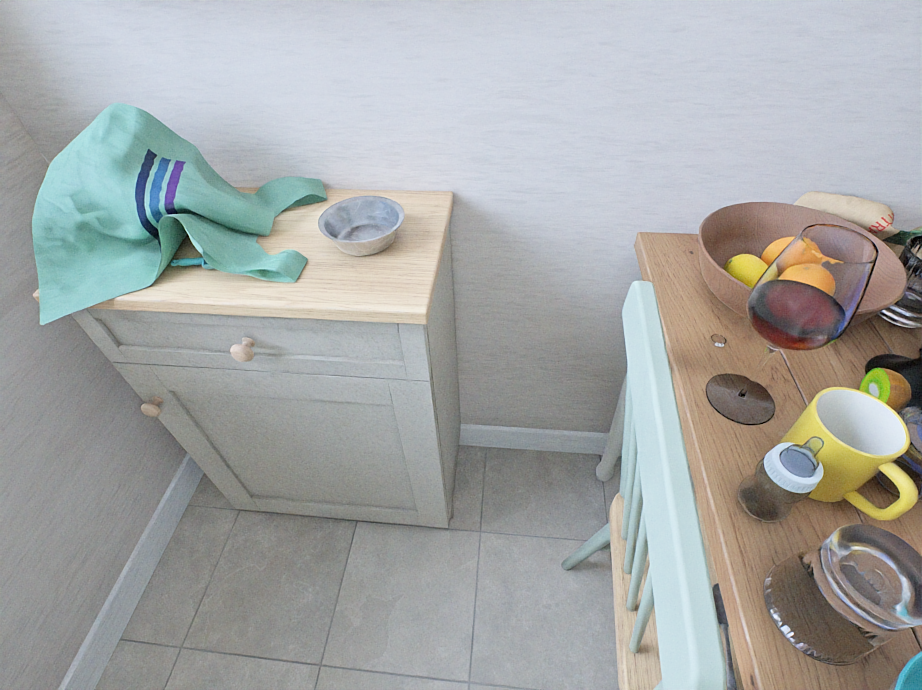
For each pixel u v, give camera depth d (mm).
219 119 791
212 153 838
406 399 802
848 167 745
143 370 818
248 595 1155
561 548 1212
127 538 1125
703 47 649
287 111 771
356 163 825
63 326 934
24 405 862
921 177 743
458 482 1347
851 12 603
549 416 1306
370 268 692
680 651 307
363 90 736
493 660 1048
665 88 691
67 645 972
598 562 1186
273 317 689
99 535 1043
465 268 967
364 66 711
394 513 1145
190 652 1074
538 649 1060
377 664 1049
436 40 676
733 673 641
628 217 848
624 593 725
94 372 1012
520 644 1068
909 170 738
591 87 701
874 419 477
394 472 1010
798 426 486
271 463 1038
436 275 694
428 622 1104
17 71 763
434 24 662
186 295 663
